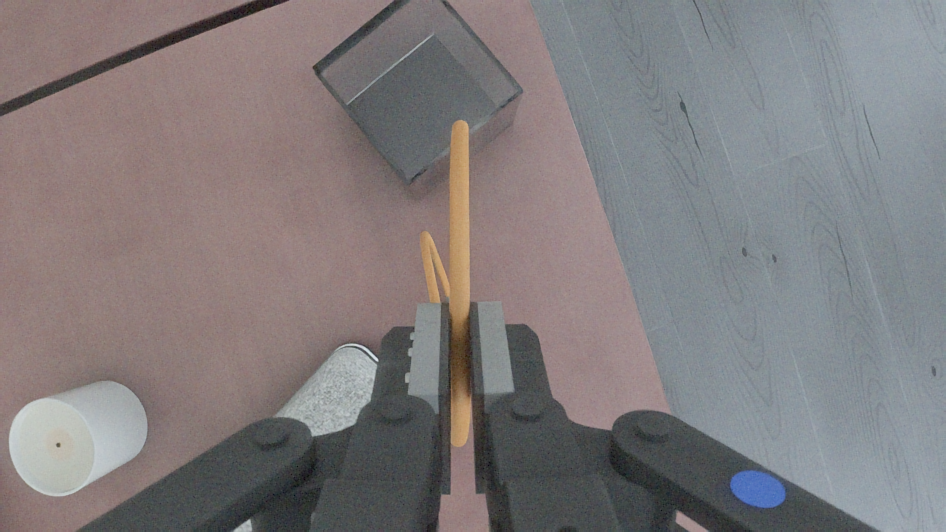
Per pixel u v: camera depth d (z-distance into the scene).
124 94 0.413
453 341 0.138
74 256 0.412
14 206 0.413
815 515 0.080
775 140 1.163
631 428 0.098
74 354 0.411
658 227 1.164
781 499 0.082
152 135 0.412
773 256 1.161
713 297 1.162
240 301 0.410
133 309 0.411
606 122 1.168
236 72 0.412
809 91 1.163
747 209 1.162
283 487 0.092
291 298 0.410
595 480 0.081
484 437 0.113
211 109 0.412
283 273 0.410
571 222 0.408
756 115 1.163
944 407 1.153
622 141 1.166
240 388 0.410
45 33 0.413
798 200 1.161
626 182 1.166
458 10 0.410
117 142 0.412
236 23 0.412
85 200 0.412
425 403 0.105
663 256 1.163
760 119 1.163
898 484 1.153
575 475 0.089
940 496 1.151
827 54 1.162
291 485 0.093
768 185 1.162
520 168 0.409
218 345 0.410
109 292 0.411
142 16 0.413
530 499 0.078
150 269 0.411
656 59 1.167
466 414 0.147
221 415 0.410
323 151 0.411
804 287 1.159
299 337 0.410
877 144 1.160
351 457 0.093
